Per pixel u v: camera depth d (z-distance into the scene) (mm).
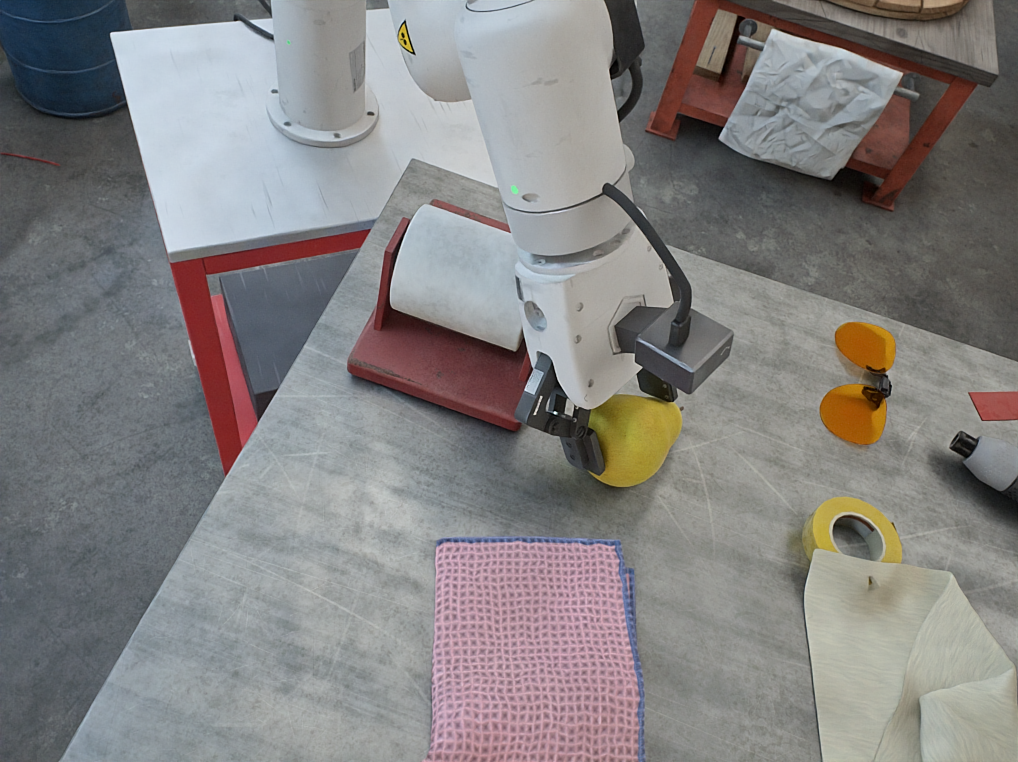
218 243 846
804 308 755
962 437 668
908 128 2177
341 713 505
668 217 2000
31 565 1323
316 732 497
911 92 1805
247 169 908
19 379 1495
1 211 1693
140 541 1370
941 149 2319
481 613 543
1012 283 2059
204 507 1418
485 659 523
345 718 504
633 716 520
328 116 931
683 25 2458
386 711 510
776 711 548
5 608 1281
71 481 1407
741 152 1991
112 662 1263
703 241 1973
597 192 458
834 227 2071
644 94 2249
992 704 558
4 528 1347
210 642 516
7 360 1512
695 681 550
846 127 1876
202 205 870
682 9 2504
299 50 866
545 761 498
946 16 1886
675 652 559
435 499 592
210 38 1017
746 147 1978
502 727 493
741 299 749
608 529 600
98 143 1835
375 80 1025
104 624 1291
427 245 576
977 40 1850
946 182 2241
